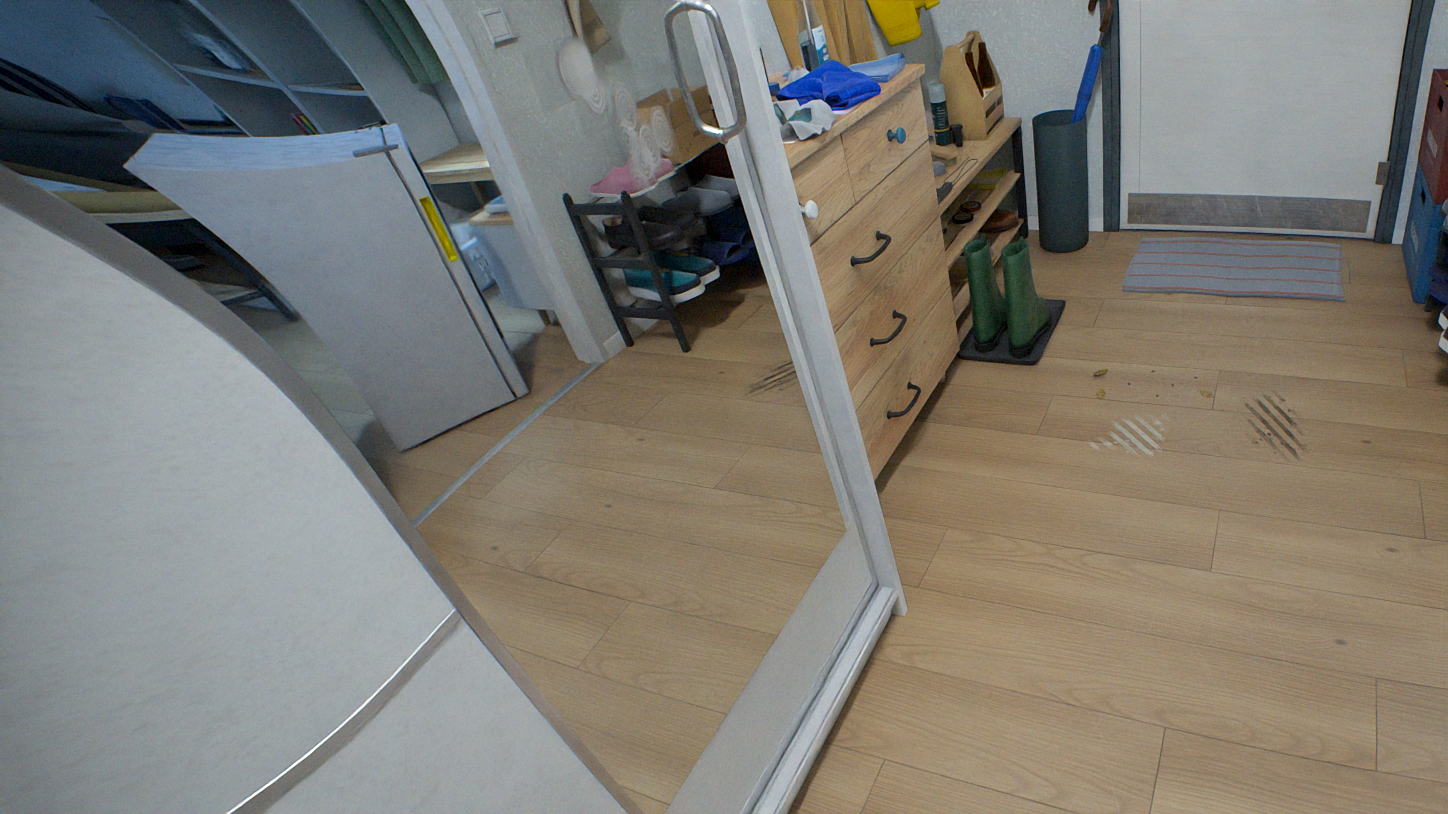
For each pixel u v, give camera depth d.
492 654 0.694
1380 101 2.363
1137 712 1.371
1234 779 1.255
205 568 0.486
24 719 0.462
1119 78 2.612
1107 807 1.246
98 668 0.470
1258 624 1.486
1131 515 1.755
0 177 0.432
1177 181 2.766
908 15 2.226
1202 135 2.635
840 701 1.371
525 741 0.740
